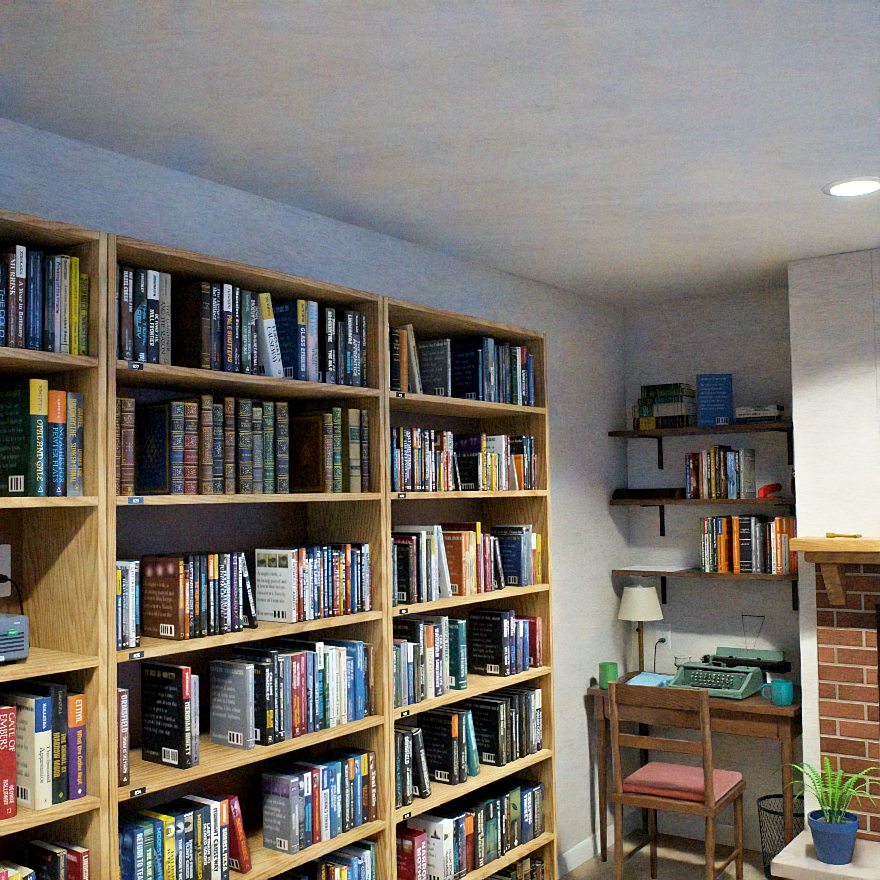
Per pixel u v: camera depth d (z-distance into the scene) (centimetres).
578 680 429.9
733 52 199.1
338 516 292.1
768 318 439.6
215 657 268.6
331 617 268.4
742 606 442.2
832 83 214.8
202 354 237.8
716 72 208.8
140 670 249.0
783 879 339.7
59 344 206.7
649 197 298.8
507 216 317.4
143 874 216.3
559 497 423.5
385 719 280.1
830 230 339.5
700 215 319.2
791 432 431.0
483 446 332.4
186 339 241.2
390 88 215.0
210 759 235.4
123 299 219.9
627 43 194.7
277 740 250.5
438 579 313.4
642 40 193.4
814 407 376.4
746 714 389.9
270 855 252.3
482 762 335.7
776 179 282.4
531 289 412.5
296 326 264.5
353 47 194.7
